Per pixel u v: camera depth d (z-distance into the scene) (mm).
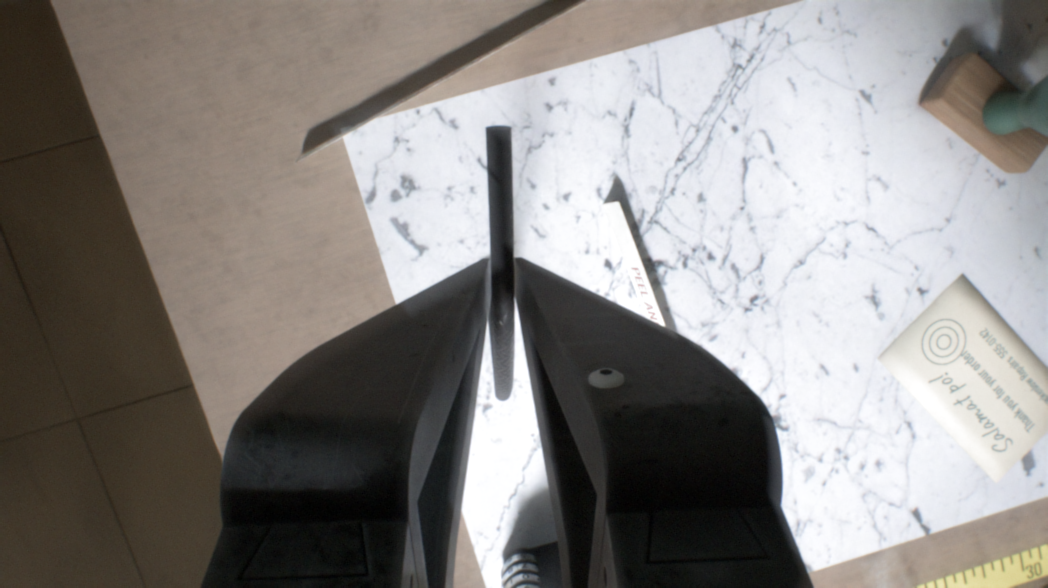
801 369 312
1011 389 322
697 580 67
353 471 70
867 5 293
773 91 294
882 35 295
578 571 102
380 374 84
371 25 277
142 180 277
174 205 279
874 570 330
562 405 95
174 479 1097
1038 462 329
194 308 285
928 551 331
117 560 1106
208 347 288
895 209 306
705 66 290
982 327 317
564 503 106
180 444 1091
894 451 321
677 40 288
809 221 303
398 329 100
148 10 269
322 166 282
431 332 99
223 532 70
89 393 1068
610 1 284
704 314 304
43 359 1055
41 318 1047
